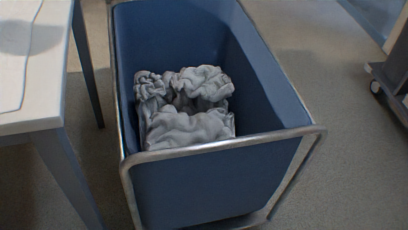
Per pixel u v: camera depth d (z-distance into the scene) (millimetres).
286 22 2307
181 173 743
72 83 1715
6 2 629
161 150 626
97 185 1331
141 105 1178
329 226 1286
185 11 1155
